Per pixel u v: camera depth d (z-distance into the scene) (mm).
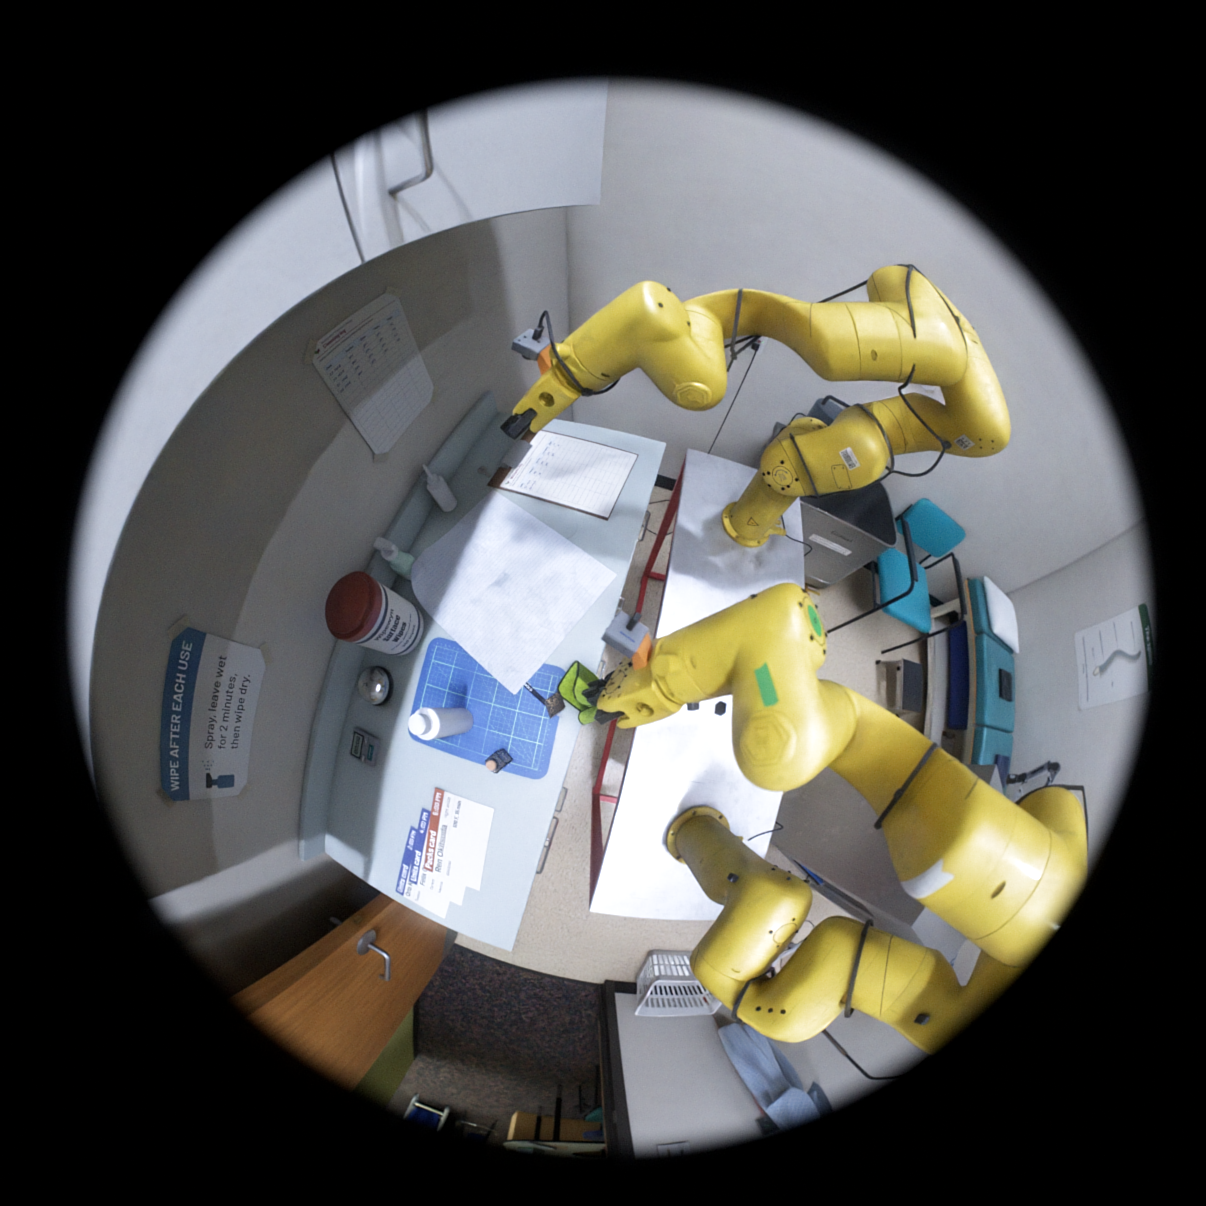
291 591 348
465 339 504
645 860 465
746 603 224
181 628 140
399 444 492
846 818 845
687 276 626
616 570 634
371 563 527
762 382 952
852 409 283
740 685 203
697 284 647
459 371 550
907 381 146
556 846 1225
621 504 681
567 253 602
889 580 1214
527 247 445
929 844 84
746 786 511
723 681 234
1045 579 713
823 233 286
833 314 138
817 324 152
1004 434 107
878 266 290
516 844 474
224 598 215
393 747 506
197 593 165
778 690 175
